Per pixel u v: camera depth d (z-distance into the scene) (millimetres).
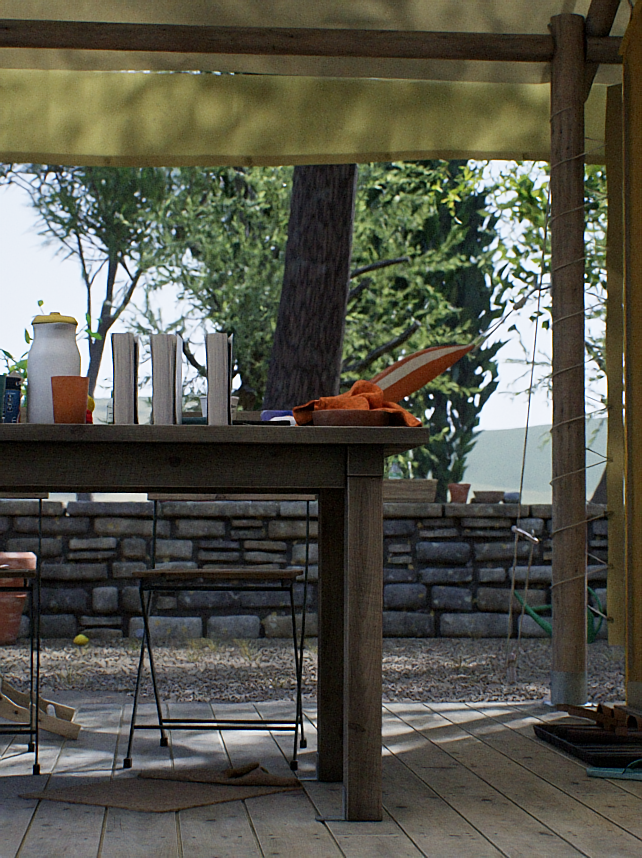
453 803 3895
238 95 6549
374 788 3643
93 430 3585
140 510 10050
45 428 3577
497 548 10226
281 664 8083
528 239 29853
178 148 6520
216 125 6535
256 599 10111
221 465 3668
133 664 7978
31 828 3539
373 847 3338
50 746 4912
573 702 6118
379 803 3642
